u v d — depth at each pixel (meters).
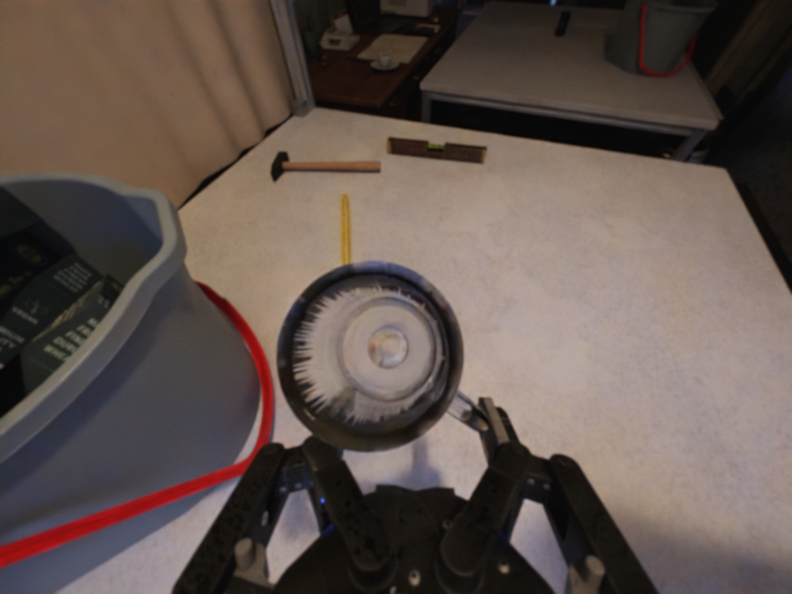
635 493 0.343
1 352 0.220
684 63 1.509
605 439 0.377
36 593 0.273
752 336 0.460
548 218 0.626
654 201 0.656
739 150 1.463
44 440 0.167
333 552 0.093
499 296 0.509
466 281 0.529
